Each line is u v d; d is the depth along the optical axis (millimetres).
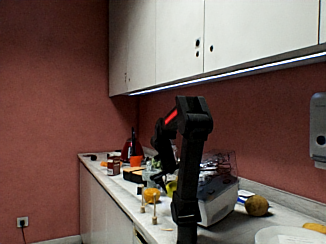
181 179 766
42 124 2384
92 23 2536
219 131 1525
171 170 990
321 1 629
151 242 860
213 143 1580
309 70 1012
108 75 2624
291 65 1041
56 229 2473
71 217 2527
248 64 1028
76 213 2546
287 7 716
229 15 934
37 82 2352
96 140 2600
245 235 843
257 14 814
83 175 2308
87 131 2559
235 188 965
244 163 1341
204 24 1076
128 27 1994
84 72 2523
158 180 973
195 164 749
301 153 1047
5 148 2266
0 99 2235
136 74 1841
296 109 1065
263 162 1226
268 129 1197
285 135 1115
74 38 2471
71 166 2508
